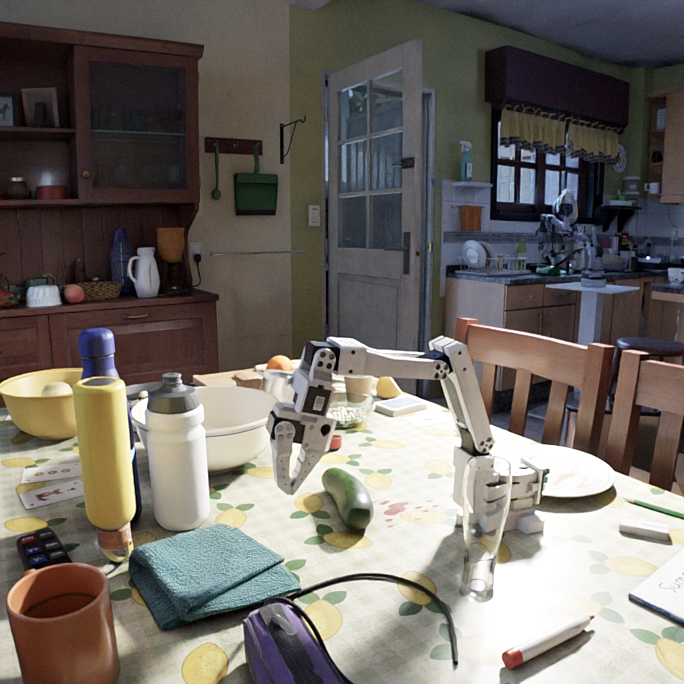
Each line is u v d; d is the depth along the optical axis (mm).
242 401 1022
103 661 431
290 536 708
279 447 599
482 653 493
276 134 3027
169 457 686
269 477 884
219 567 603
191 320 2505
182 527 709
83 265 2542
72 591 476
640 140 4572
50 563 597
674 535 678
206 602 544
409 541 694
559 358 1119
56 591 471
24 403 954
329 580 607
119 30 2521
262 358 3222
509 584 598
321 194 3232
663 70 4437
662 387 926
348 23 3122
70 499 794
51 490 818
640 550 649
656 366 931
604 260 4168
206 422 1020
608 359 1027
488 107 3766
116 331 2340
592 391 1036
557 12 3411
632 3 3202
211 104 2817
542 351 1161
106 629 435
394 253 2780
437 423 1127
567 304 3730
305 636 449
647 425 2116
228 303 3061
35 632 398
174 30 2650
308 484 860
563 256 4289
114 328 2336
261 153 2988
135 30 2558
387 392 1274
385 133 2739
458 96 3617
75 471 889
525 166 4111
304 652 426
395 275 2792
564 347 1104
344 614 555
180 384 702
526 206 4181
